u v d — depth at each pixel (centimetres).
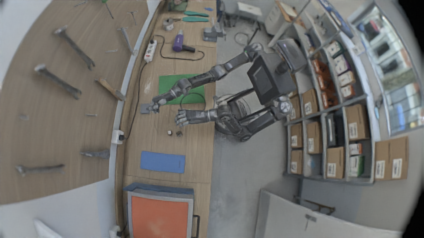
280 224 114.3
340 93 94.9
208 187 87.4
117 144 77.8
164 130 92.7
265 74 76.1
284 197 176.3
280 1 177.5
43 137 23.2
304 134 152.4
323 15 116.7
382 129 54.4
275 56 75.0
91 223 42.0
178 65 104.1
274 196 140.5
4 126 8.6
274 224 124.7
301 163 153.7
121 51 66.3
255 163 183.9
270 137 194.3
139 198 64.0
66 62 29.3
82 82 40.3
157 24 112.7
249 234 159.4
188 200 66.3
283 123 201.7
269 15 214.1
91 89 46.9
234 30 234.3
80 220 35.0
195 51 108.6
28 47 12.2
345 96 90.6
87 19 31.7
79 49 31.0
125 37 60.8
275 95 73.8
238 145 187.0
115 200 69.9
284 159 189.3
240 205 169.2
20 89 13.2
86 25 32.7
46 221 17.1
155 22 111.7
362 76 66.1
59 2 15.3
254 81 90.2
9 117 10.3
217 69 83.2
